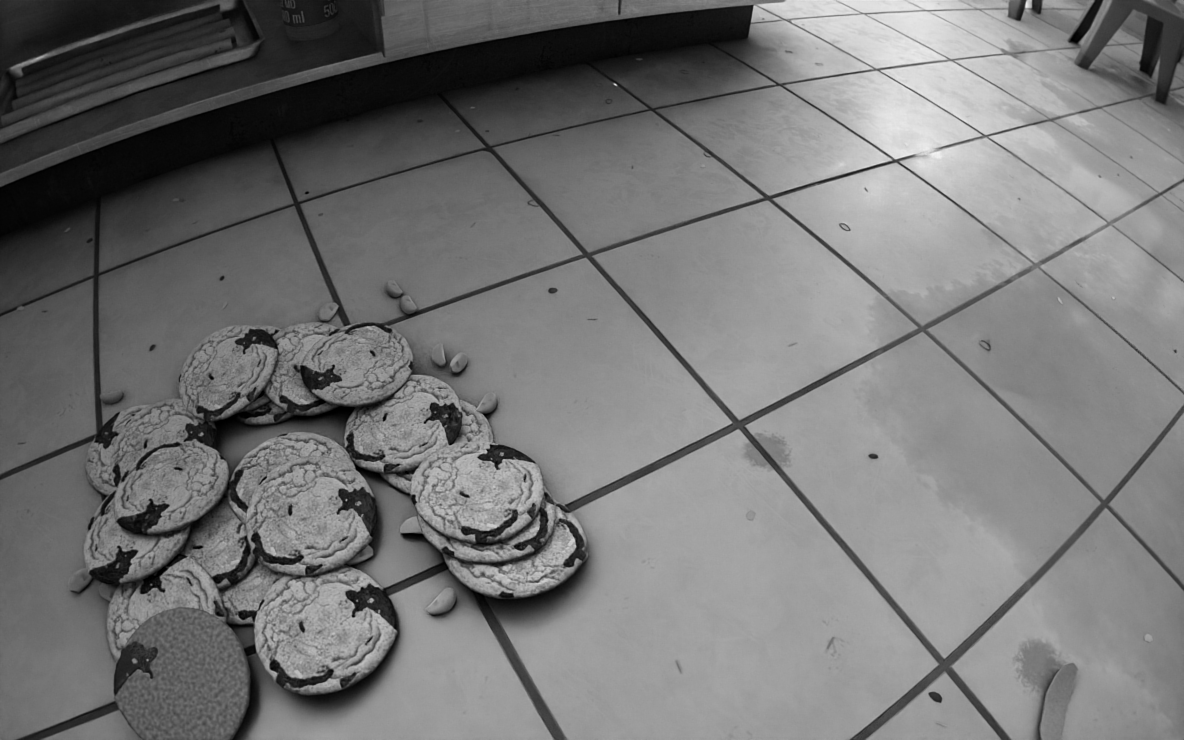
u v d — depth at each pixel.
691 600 0.553
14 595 0.485
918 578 0.573
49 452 0.593
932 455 0.668
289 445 0.601
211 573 0.512
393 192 0.922
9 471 0.572
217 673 0.455
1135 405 0.734
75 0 1.021
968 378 0.746
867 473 0.649
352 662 0.478
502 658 0.510
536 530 0.556
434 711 0.476
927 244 0.922
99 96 0.852
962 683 0.506
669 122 1.105
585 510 0.606
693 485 0.631
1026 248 0.943
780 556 0.585
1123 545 0.597
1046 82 1.486
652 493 0.623
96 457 0.585
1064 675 0.495
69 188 0.864
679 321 0.778
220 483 0.552
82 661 0.459
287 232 0.853
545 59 1.201
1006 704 0.490
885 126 1.170
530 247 0.852
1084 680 0.501
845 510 0.620
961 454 0.671
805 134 1.113
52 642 0.464
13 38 0.987
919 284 0.857
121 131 0.823
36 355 0.680
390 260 0.822
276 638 0.476
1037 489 0.643
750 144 1.071
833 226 0.930
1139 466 0.670
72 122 0.837
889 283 0.853
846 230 0.926
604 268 0.833
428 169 0.966
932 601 0.557
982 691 0.499
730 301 0.806
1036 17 1.955
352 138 1.023
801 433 0.679
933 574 0.576
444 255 0.833
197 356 0.653
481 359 0.721
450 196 0.920
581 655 0.516
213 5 1.114
